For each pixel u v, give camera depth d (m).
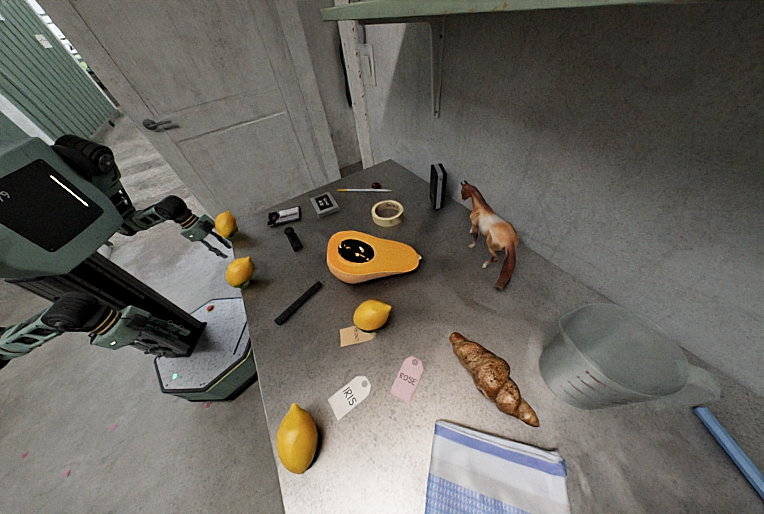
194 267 1.990
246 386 1.297
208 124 1.579
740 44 0.249
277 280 0.608
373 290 0.552
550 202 0.498
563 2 0.178
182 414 1.242
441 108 0.640
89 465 1.140
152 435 1.193
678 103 0.300
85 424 1.267
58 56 5.107
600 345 0.377
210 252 2.096
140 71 1.301
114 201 0.879
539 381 0.391
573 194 0.453
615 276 0.453
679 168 0.323
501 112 0.502
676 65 0.289
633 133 0.346
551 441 0.341
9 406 1.383
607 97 0.353
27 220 0.572
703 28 0.263
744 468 0.294
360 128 1.100
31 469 1.159
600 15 0.323
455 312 0.491
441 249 0.611
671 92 0.301
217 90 1.510
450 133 0.652
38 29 4.869
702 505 0.286
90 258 0.836
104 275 0.871
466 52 0.510
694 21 0.266
